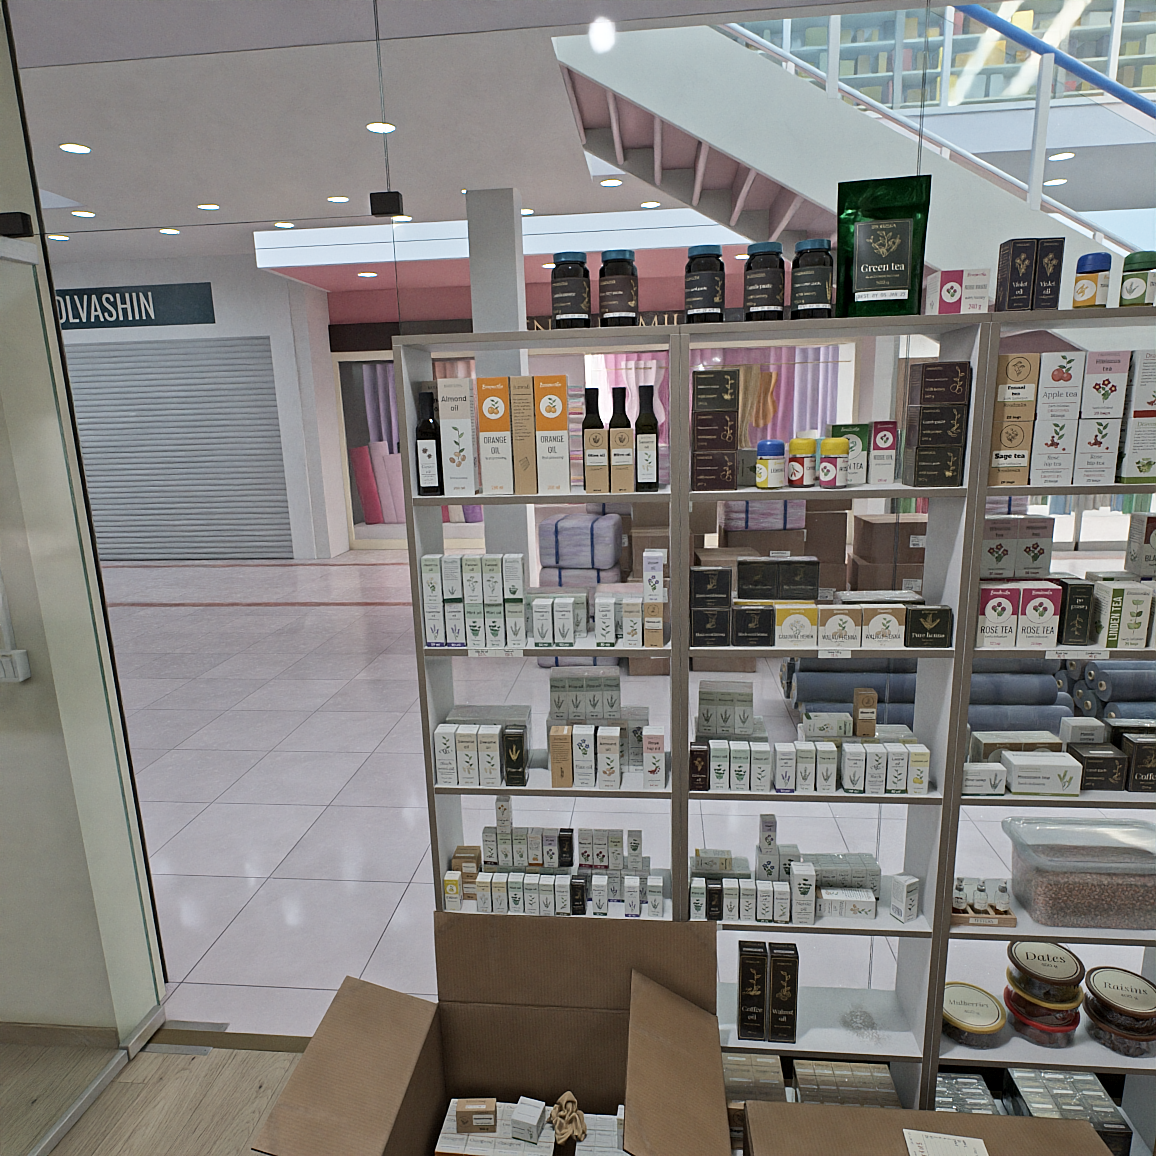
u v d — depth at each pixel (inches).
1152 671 160.53
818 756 65.85
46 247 83.07
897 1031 73.53
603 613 64.98
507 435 62.65
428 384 65.28
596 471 62.54
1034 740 67.62
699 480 62.12
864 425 63.34
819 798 66.15
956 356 61.49
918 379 59.07
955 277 56.91
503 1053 72.79
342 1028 66.82
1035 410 58.77
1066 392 57.93
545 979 70.74
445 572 65.28
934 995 69.09
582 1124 69.29
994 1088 83.04
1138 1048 69.61
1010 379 58.16
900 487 60.99
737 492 61.24
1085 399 57.87
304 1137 57.17
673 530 62.35
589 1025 71.15
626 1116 54.85
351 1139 57.92
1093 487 58.58
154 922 100.78
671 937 68.82
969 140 255.04
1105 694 161.58
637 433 61.83
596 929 69.41
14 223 73.64
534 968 70.66
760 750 66.01
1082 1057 70.04
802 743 67.04
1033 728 156.45
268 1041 92.45
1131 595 60.40
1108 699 160.69
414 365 64.69
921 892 70.58
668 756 74.26
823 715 68.77
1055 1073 77.92
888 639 63.26
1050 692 158.35
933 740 67.23
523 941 70.32
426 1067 68.34
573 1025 71.32
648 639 64.84
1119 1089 81.62
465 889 73.81
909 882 68.32
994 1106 75.80
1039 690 158.59
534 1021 71.67
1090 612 61.49
